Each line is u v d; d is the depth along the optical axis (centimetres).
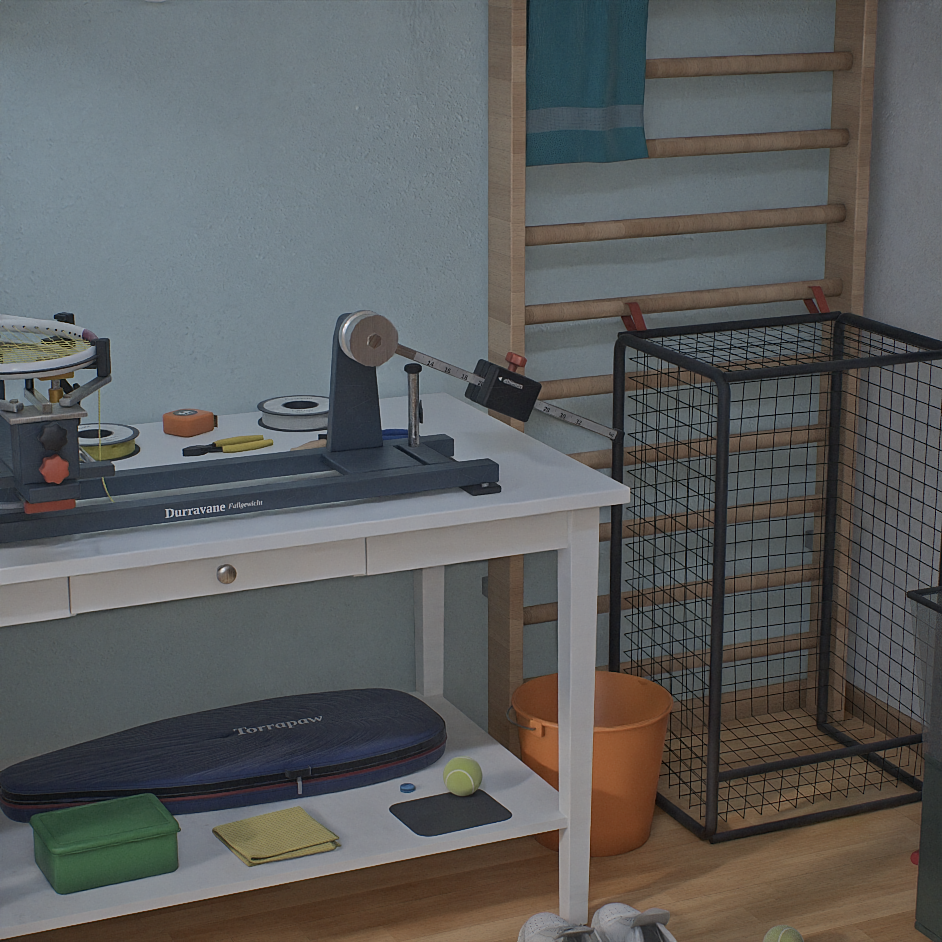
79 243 363.4
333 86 375.4
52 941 351.2
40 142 356.5
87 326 367.4
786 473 435.5
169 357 374.9
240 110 369.4
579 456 403.3
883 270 420.6
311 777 356.1
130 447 353.3
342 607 400.9
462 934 353.4
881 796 406.5
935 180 402.2
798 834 390.4
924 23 399.9
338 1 372.0
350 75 376.2
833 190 417.5
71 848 321.1
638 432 399.3
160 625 386.5
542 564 416.7
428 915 359.9
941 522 412.5
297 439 363.1
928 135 402.6
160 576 309.9
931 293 407.2
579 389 399.3
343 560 321.6
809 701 446.4
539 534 334.6
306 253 380.8
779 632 444.4
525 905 363.4
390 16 376.6
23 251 359.7
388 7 376.1
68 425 286.3
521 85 376.0
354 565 322.5
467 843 343.0
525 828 346.9
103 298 367.4
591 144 387.0
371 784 362.7
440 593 397.7
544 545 335.5
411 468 329.1
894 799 400.6
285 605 395.9
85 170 360.8
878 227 420.5
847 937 352.2
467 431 368.3
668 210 409.3
